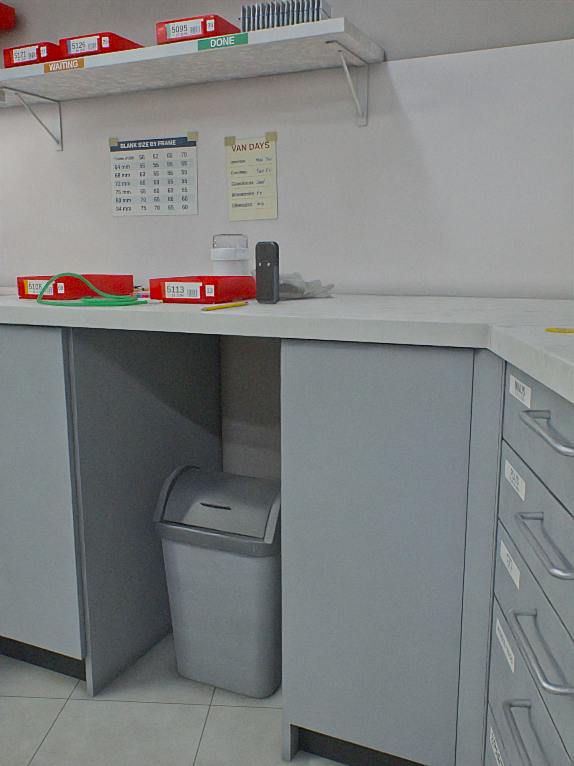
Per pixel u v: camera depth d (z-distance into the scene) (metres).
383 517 1.222
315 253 1.857
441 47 1.647
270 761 1.423
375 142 1.741
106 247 2.141
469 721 1.200
